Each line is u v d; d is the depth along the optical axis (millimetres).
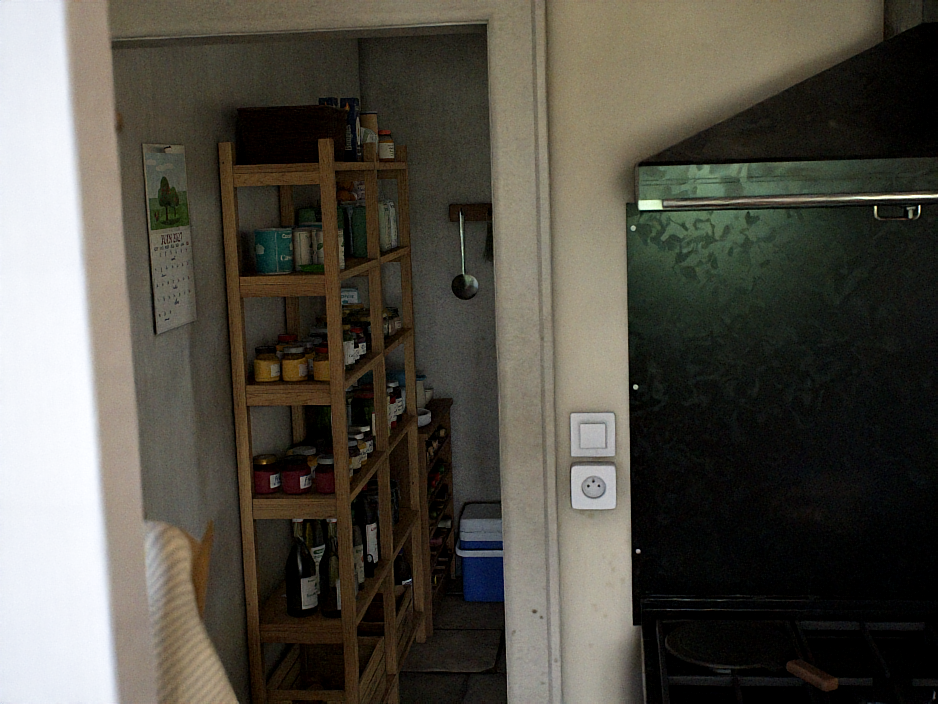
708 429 2250
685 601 2267
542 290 2232
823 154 1688
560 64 2195
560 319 2258
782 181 1693
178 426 2988
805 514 2252
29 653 608
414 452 4569
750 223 2191
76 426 588
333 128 3436
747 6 2146
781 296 2203
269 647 3719
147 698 639
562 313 2256
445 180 5186
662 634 2161
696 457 2259
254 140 3365
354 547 3701
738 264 2203
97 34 592
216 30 2243
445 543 5363
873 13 2125
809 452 2236
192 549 749
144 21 2253
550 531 2292
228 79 3419
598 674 2343
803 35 2143
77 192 572
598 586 2320
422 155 5182
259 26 2232
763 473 2250
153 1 2245
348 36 2331
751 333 2217
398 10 2199
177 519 2971
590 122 2203
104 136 598
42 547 599
